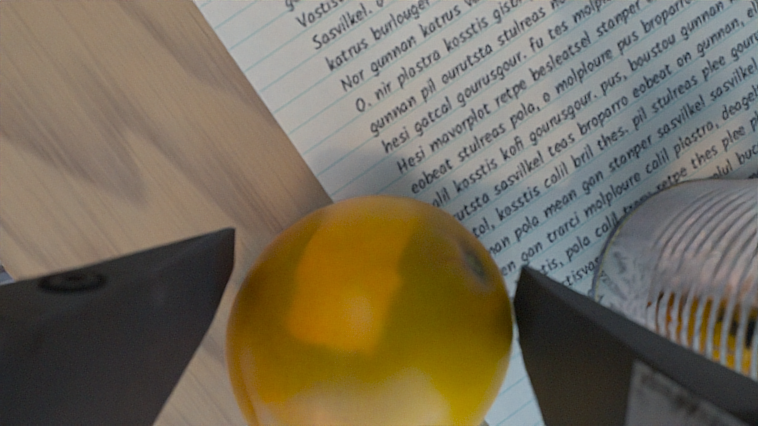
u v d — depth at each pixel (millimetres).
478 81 149
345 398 85
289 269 95
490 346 92
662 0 152
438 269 91
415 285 88
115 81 143
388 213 99
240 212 147
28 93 141
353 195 148
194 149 145
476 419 96
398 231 95
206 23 144
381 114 148
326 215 104
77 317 60
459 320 88
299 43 145
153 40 143
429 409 86
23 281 65
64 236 144
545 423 91
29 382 54
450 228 102
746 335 96
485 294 96
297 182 148
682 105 154
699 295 111
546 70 151
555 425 88
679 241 124
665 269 124
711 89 155
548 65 151
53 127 142
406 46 147
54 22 141
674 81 154
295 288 91
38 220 143
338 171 148
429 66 148
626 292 136
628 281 136
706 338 107
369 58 147
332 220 100
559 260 154
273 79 145
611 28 152
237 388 100
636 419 67
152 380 81
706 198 131
